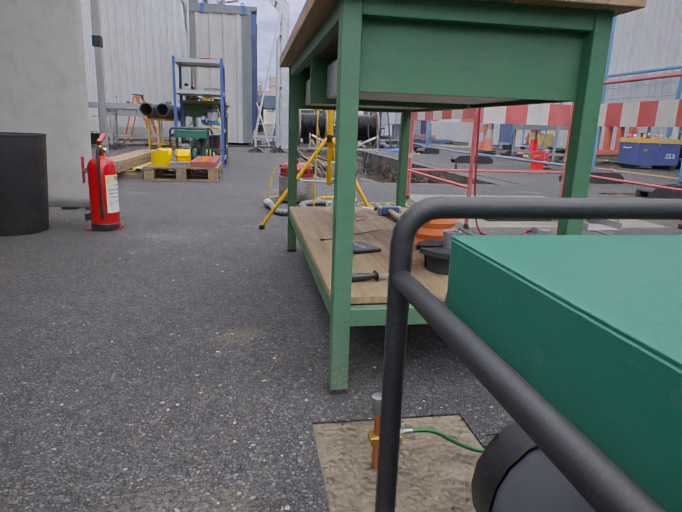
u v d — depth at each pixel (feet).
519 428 1.896
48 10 9.420
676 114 11.571
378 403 2.952
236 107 44.629
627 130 38.984
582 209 1.915
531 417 0.955
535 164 29.214
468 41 3.541
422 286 1.672
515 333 1.319
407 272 1.829
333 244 3.675
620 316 1.021
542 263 1.417
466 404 3.809
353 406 3.730
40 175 8.819
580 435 0.873
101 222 9.209
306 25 4.440
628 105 13.033
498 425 3.551
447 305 1.774
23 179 8.545
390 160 35.032
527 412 0.969
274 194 14.863
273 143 49.270
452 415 3.681
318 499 2.790
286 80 36.097
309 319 5.374
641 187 17.339
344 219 3.582
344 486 2.917
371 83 3.502
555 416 0.929
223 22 42.790
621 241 1.748
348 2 3.252
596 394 1.011
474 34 3.536
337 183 3.516
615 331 0.967
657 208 1.968
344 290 3.707
